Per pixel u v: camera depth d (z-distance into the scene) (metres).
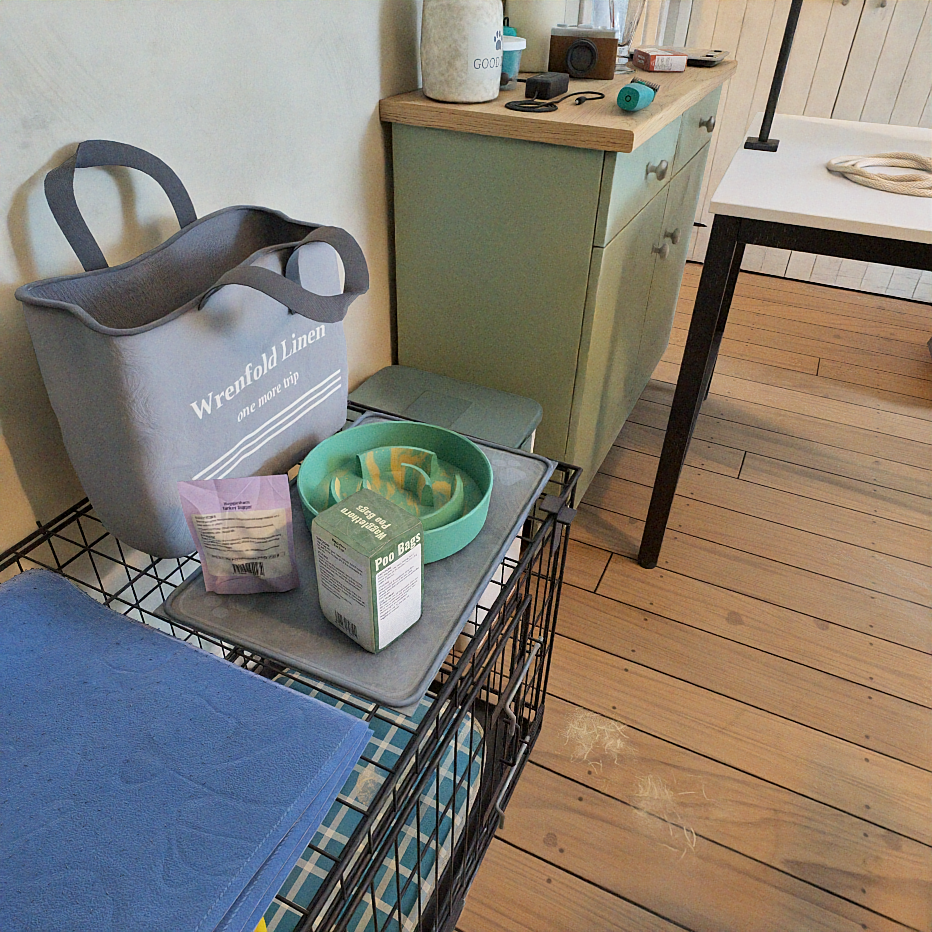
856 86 2.490
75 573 0.865
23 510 0.777
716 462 1.858
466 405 1.227
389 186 1.262
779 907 0.996
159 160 0.768
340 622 0.661
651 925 0.973
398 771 0.562
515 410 1.223
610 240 1.162
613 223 1.148
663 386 2.173
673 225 1.664
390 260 1.334
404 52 1.192
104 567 0.904
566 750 1.180
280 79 0.950
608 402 1.530
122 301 0.729
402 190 1.232
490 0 1.083
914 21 2.339
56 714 0.577
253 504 0.645
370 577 0.589
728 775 1.153
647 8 2.554
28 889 0.472
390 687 0.621
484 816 0.892
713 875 1.027
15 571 0.788
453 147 1.155
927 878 1.033
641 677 1.303
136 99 0.765
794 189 1.160
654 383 2.187
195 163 0.860
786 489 1.773
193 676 0.612
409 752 0.575
